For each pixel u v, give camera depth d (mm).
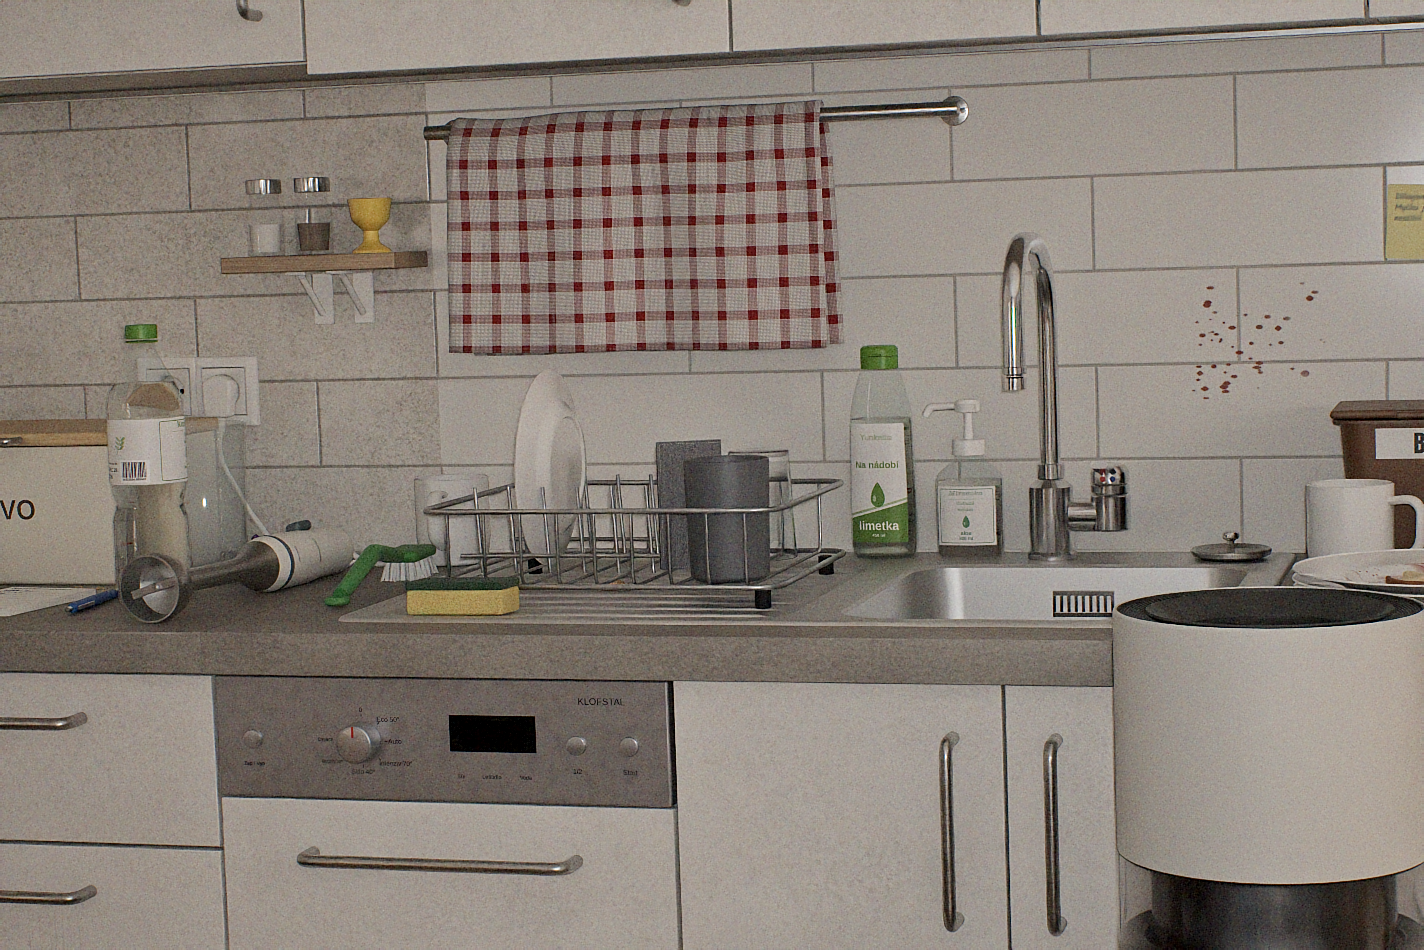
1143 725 2070
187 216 3178
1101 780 2338
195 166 3169
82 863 2623
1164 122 2855
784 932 2431
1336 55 2800
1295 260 2831
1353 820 2016
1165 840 2058
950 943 2389
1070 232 2893
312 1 2764
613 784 2461
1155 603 2164
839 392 2980
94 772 2610
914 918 2396
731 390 3014
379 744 2517
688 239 2927
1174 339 2873
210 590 2853
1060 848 2353
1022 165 2901
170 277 3192
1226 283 2853
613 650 2430
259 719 2554
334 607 2684
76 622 2639
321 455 3159
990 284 2922
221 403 3155
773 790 2421
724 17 2645
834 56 2869
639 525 3058
